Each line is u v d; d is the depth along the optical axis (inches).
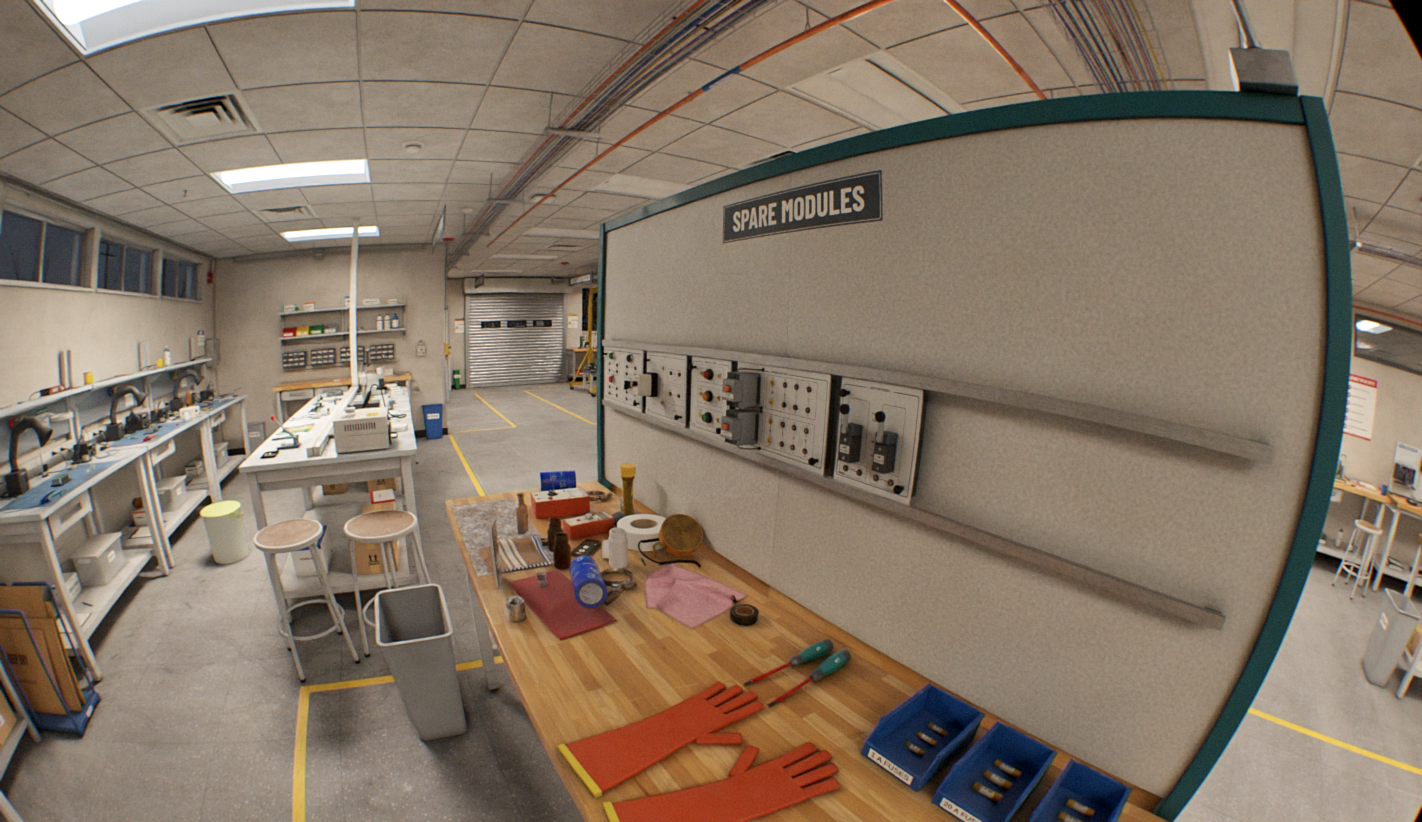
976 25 40.38
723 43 62.64
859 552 37.74
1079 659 22.06
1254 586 12.91
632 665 35.99
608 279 72.97
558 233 244.02
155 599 70.35
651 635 40.17
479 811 49.22
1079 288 21.52
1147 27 29.26
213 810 32.14
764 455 44.82
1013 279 25.07
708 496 55.35
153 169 58.49
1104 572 21.18
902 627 34.22
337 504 130.14
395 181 122.36
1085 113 18.16
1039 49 45.55
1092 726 20.51
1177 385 17.19
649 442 65.99
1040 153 21.63
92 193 50.63
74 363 61.61
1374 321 51.82
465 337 440.97
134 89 30.08
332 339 216.09
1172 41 28.77
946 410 30.38
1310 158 7.32
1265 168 10.05
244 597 84.10
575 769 24.69
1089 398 21.87
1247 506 13.71
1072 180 20.39
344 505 128.63
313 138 77.99
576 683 33.35
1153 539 18.62
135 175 56.15
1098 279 20.42
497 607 42.53
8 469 32.78
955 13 44.13
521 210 180.36
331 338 215.68
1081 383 22.22
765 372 43.67
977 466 28.66
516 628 39.60
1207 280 14.81
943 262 29.11
